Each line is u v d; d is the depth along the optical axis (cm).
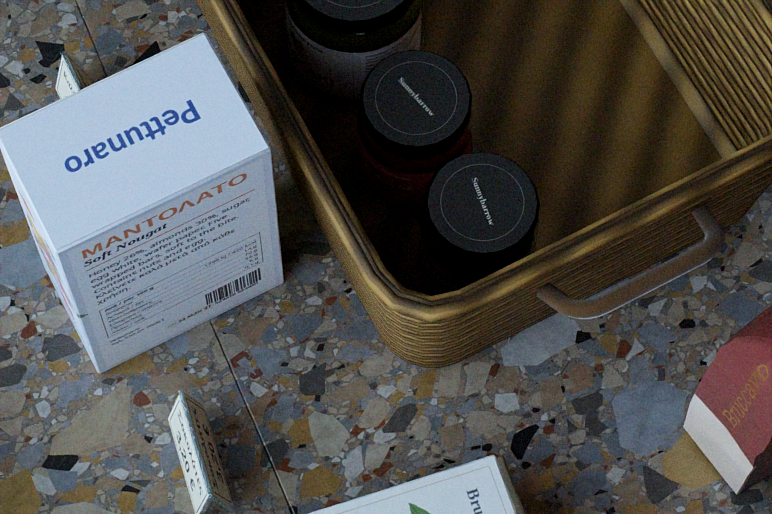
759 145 100.2
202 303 107.1
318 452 106.2
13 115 115.5
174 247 99.4
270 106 101.9
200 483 102.7
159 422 107.0
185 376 108.2
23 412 107.4
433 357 105.1
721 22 108.6
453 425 106.7
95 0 118.9
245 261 105.3
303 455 106.1
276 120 101.7
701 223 101.9
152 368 108.4
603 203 111.6
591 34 116.4
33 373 108.4
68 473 105.8
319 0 106.9
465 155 104.3
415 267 110.0
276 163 113.9
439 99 105.8
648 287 99.2
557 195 111.9
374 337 109.1
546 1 117.5
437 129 105.0
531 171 112.6
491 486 100.7
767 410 94.4
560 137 113.5
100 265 96.8
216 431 106.8
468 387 107.7
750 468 100.2
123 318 103.5
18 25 118.2
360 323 109.4
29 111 115.6
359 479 105.5
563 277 101.4
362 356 108.6
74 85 112.8
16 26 118.1
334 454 106.1
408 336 101.3
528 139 113.5
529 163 112.8
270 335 109.2
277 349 108.8
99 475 105.7
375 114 105.4
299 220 112.3
